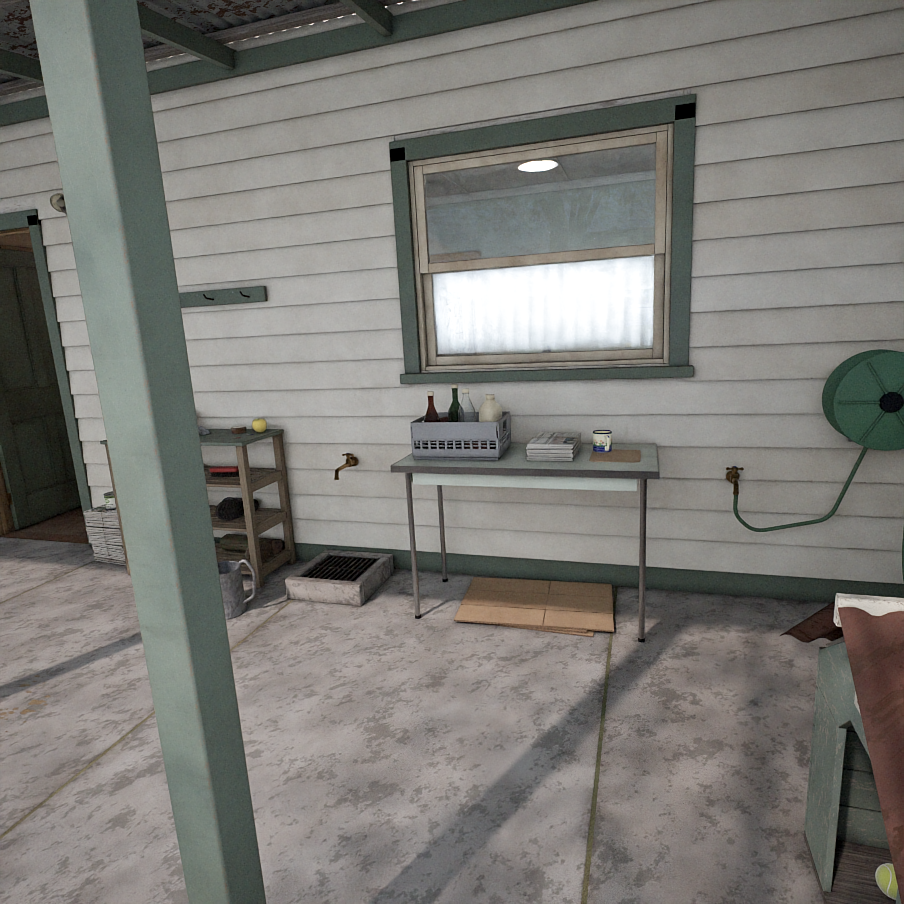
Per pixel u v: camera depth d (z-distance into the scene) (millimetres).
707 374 2641
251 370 3353
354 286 3056
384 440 3187
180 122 3154
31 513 4514
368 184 2923
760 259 2488
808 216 2405
